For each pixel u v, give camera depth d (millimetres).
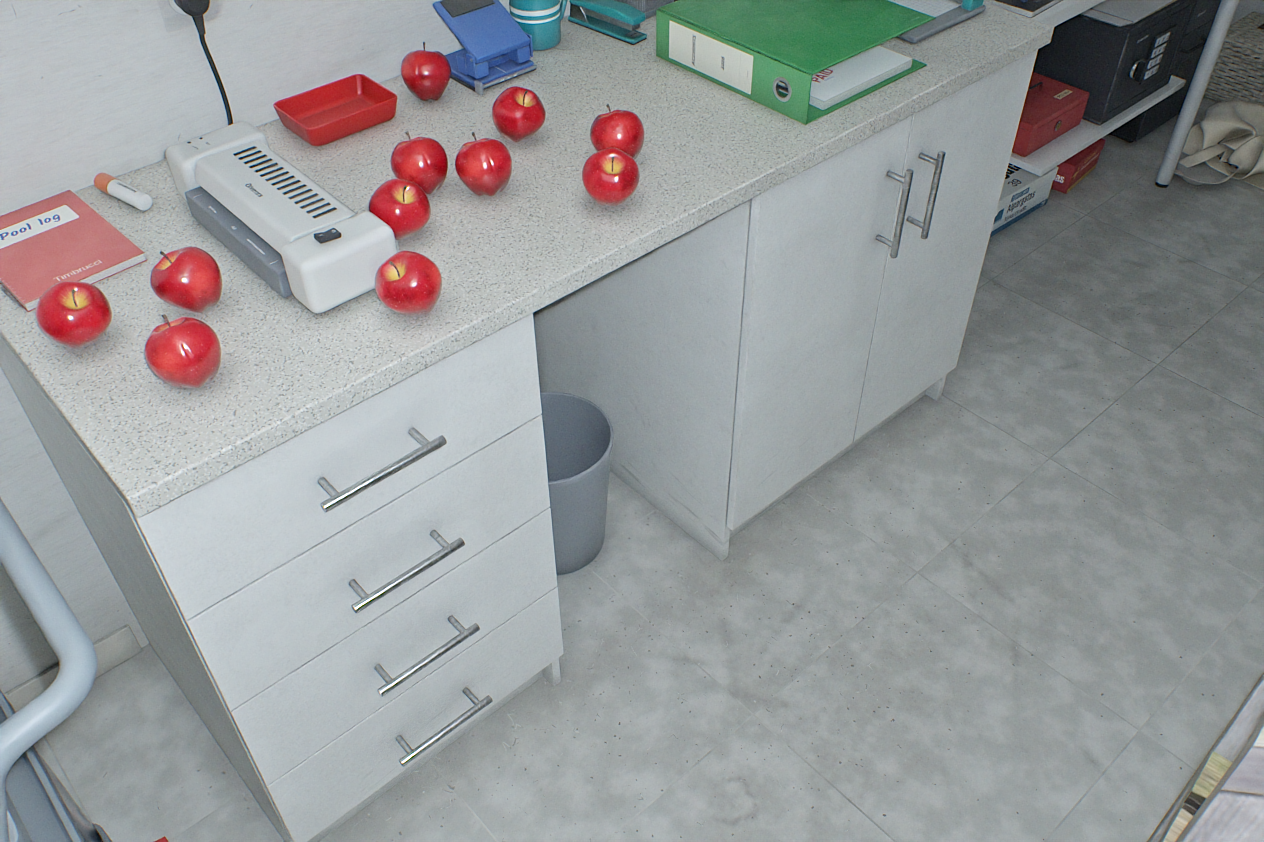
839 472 2225
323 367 1151
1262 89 3308
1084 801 1689
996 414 2352
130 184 1436
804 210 1588
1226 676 1856
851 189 1648
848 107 1581
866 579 2018
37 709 709
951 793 1701
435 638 1503
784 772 1730
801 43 1563
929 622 1945
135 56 1393
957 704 1819
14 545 814
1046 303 2647
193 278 1179
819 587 2005
